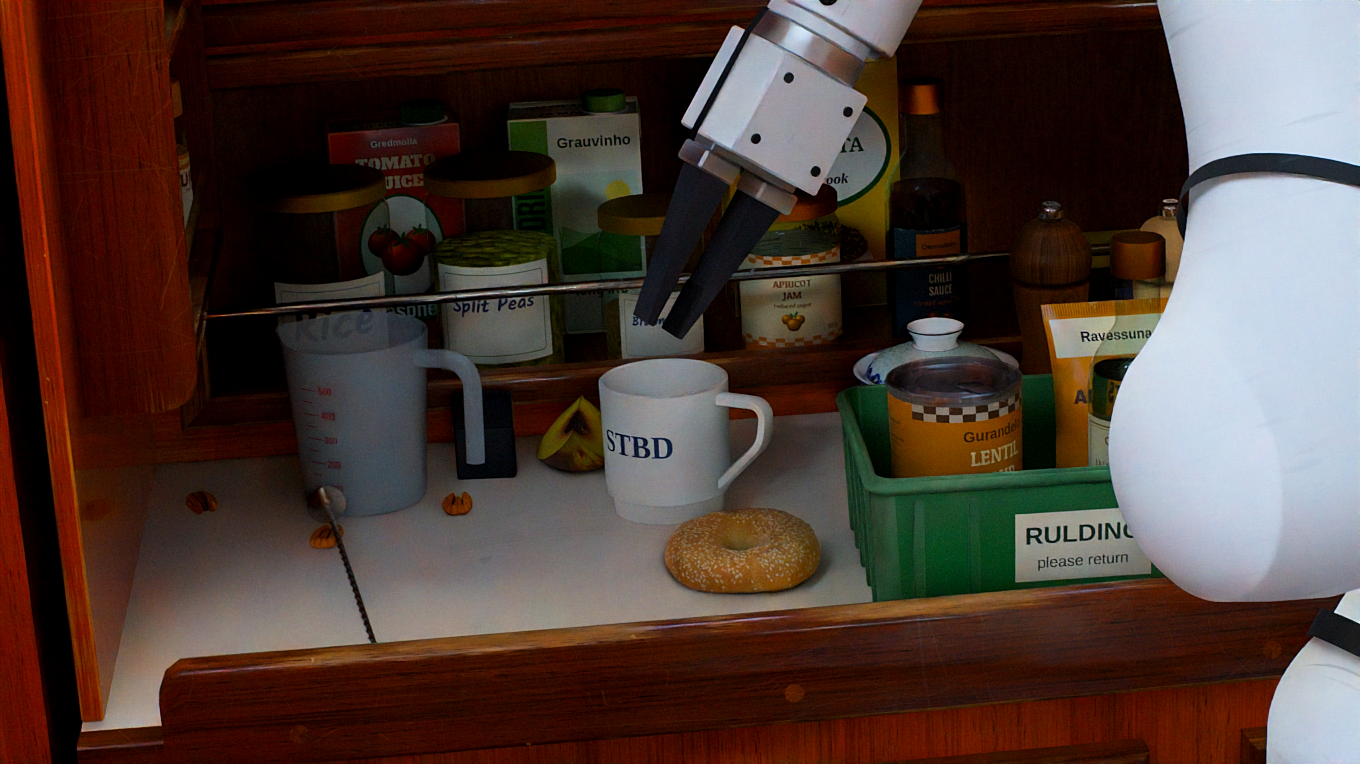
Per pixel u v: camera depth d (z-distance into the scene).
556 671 1.485
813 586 1.637
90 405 1.520
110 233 1.493
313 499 1.766
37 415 1.568
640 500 1.735
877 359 1.790
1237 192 1.006
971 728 1.541
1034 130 2.187
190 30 1.739
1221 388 0.962
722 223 1.650
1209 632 1.516
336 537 1.716
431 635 1.594
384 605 1.640
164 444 1.889
